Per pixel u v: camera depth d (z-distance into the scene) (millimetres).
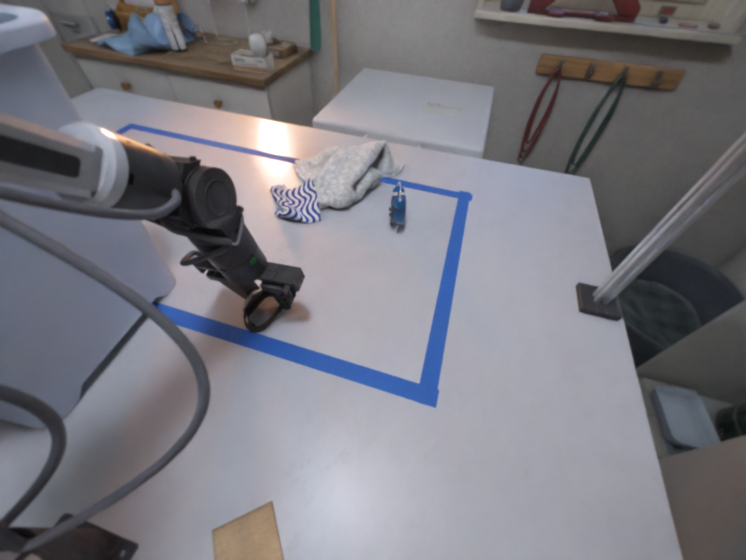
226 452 373
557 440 395
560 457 383
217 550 315
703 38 1009
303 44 1422
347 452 377
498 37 1205
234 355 451
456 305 521
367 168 682
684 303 1559
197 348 456
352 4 1265
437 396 424
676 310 1544
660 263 1626
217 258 352
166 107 948
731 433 1097
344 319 496
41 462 361
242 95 1254
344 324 490
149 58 1252
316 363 447
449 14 1199
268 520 331
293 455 373
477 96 1173
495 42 1219
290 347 462
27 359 334
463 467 372
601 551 329
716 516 824
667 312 1545
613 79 1184
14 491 343
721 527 806
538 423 407
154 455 369
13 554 212
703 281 1552
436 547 325
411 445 385
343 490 353
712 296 1518
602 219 1597
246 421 395
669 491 968
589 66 1177
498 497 354
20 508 200
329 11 1305
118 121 881
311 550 320
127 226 414
